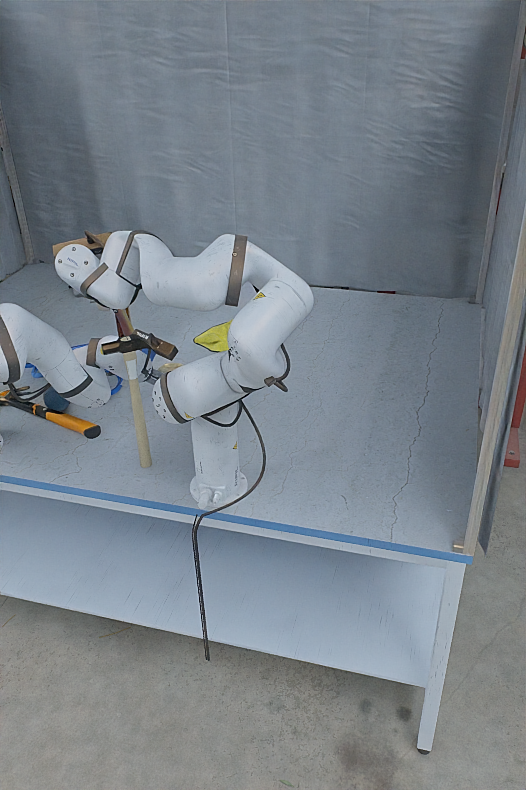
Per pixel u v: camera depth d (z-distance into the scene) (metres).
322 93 2.066
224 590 1.891
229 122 2.181
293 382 1.875
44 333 1.328
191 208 2.383
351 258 2.333
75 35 2.167
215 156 2.251
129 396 1.836
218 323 2.182
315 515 1.434
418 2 1.884
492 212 2.091
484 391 1.717
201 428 1.384
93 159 2.369
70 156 2.404
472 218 2.152
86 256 1.265
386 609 1.823
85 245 1.396
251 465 1.578
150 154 2.318
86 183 2.433
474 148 2.038
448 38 1.902
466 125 2.003
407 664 1.682
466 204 2.126
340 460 1.585
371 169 2.145
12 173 2.455
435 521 1.410
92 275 1.261
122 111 2.258
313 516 1.432
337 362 1.959
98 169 2.386
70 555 2.015
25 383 1.906
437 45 1.921
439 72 1.953
